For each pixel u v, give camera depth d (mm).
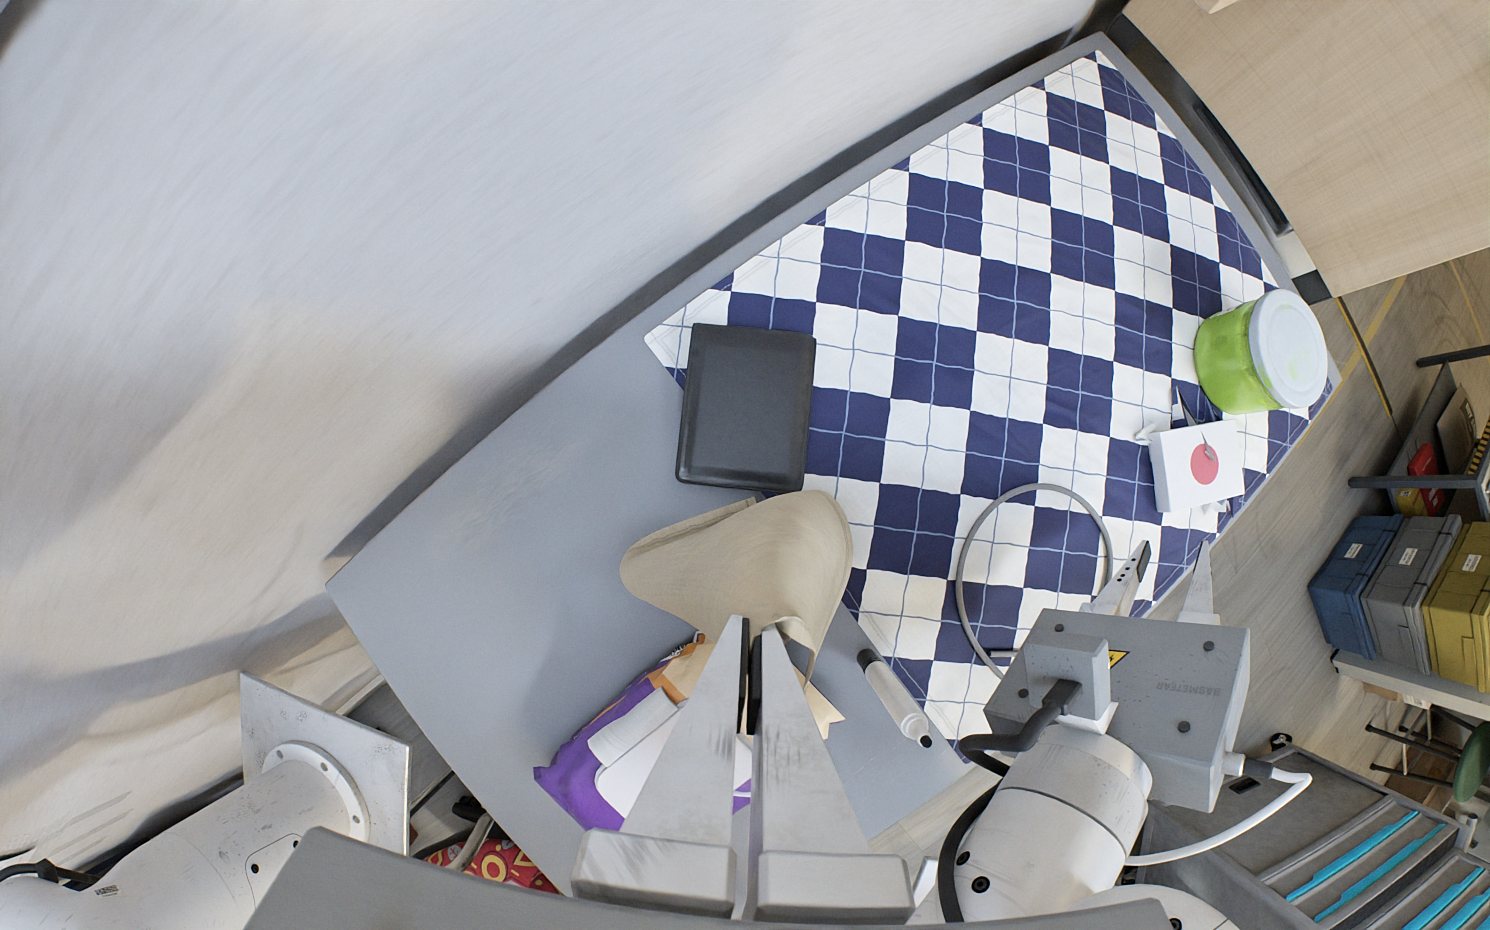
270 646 492
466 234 234
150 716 369
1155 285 387
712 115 272
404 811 393
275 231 153
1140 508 387
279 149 128
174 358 157
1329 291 352
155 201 106
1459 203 183
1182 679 226
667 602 258
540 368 430
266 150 125
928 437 392
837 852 83
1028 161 389
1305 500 1255
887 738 393
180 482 210
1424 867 529
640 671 398
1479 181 158
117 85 70
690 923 59
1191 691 217
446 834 1314
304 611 491
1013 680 296
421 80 145
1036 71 390
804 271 393
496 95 173
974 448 391
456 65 149
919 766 393
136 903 173
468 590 401
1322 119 259
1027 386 390
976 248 391
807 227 393
